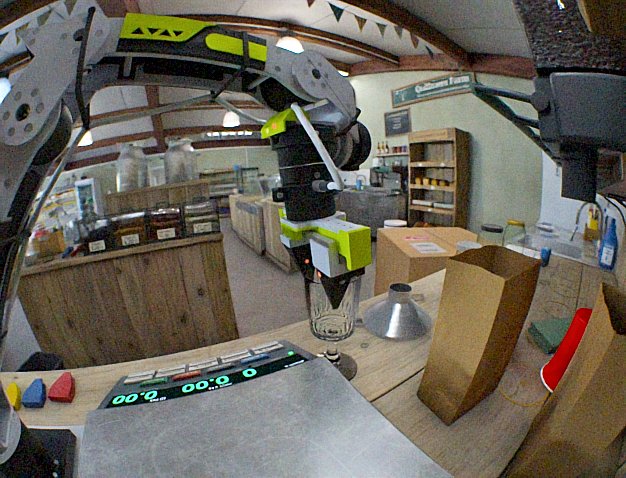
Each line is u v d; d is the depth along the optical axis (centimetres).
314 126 21.6
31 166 10.8
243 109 640.7
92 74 12.2
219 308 151.3
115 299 118.8
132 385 23.6
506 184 252.0
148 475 9.9
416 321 41.0
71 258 101.4
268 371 25.3
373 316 44.6
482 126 261.3
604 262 48.7
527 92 182.5
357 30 254.9
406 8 162.5
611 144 7.8
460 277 21.1
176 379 25.1
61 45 6.6
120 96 400.1
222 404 17.9
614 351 5.6
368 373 33.2
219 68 19.5
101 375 29.3
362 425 15.5
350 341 41.3
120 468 9.6
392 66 345.4
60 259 100.4
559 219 124.0
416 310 42.6
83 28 7.1
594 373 6.7
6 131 6.0
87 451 9.7
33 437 9.4
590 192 13.5
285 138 22.3
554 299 41.5
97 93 350.1
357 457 12.8
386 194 384.0
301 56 18.8
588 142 10.2
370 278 287.8
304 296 253.0
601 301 9.7
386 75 388.6
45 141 8.8
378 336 41.6
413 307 42.7
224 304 152.4
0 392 8.1
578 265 56.9
